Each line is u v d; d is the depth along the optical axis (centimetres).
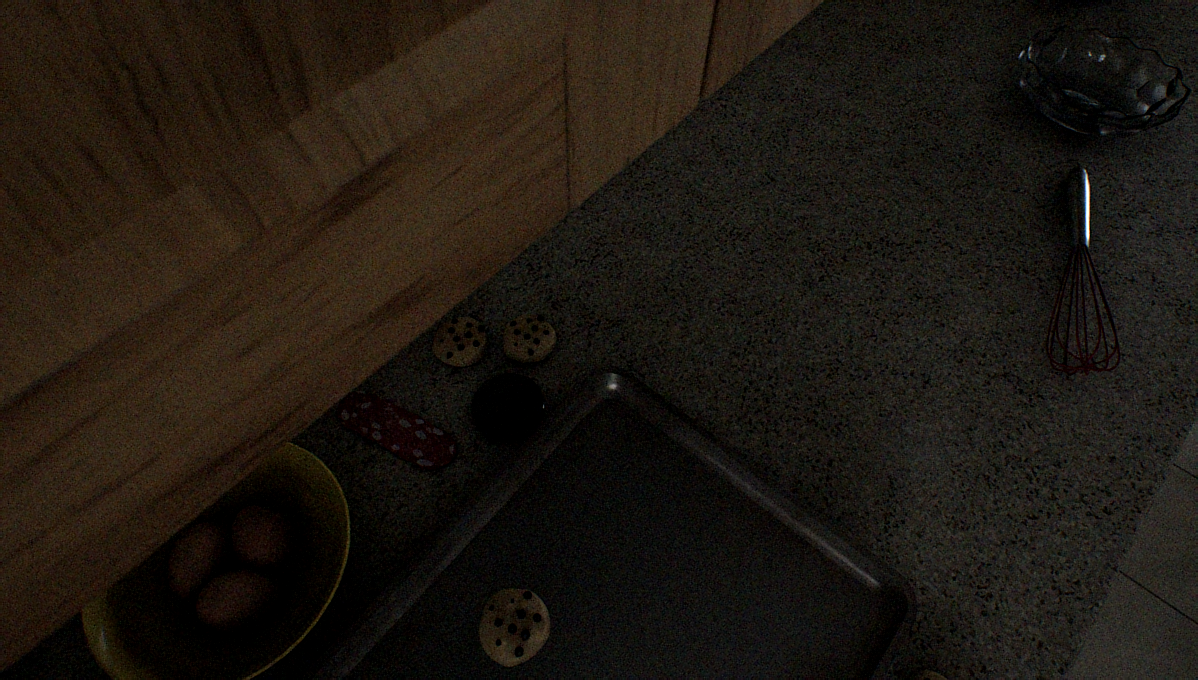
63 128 9.4
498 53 14.3
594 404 65.4
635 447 63.3
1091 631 144.1
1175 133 88.4
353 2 11.7
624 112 19.0
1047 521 62.5
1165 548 153.2
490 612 54.2
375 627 54.7
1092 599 59.2
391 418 66.1
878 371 70.1
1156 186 83.7
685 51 19.7
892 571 56.3
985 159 85.6
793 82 92.4
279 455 60.0
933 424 67.2
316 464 58.7
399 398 67.5
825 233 79.2
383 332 16.5
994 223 80.4
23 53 8.5
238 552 56.1
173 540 58.5
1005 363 70.8
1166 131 88.5
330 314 14.7
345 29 12.0
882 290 75.2
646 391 64.1
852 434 66.5
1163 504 158.2
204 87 10.6
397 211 14.4
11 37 8.3
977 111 90.0
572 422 64.2
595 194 81.7
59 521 12.5
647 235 78.7
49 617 13.7
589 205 80.8
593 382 64.8
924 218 80.6
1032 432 67.0
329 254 13.7
